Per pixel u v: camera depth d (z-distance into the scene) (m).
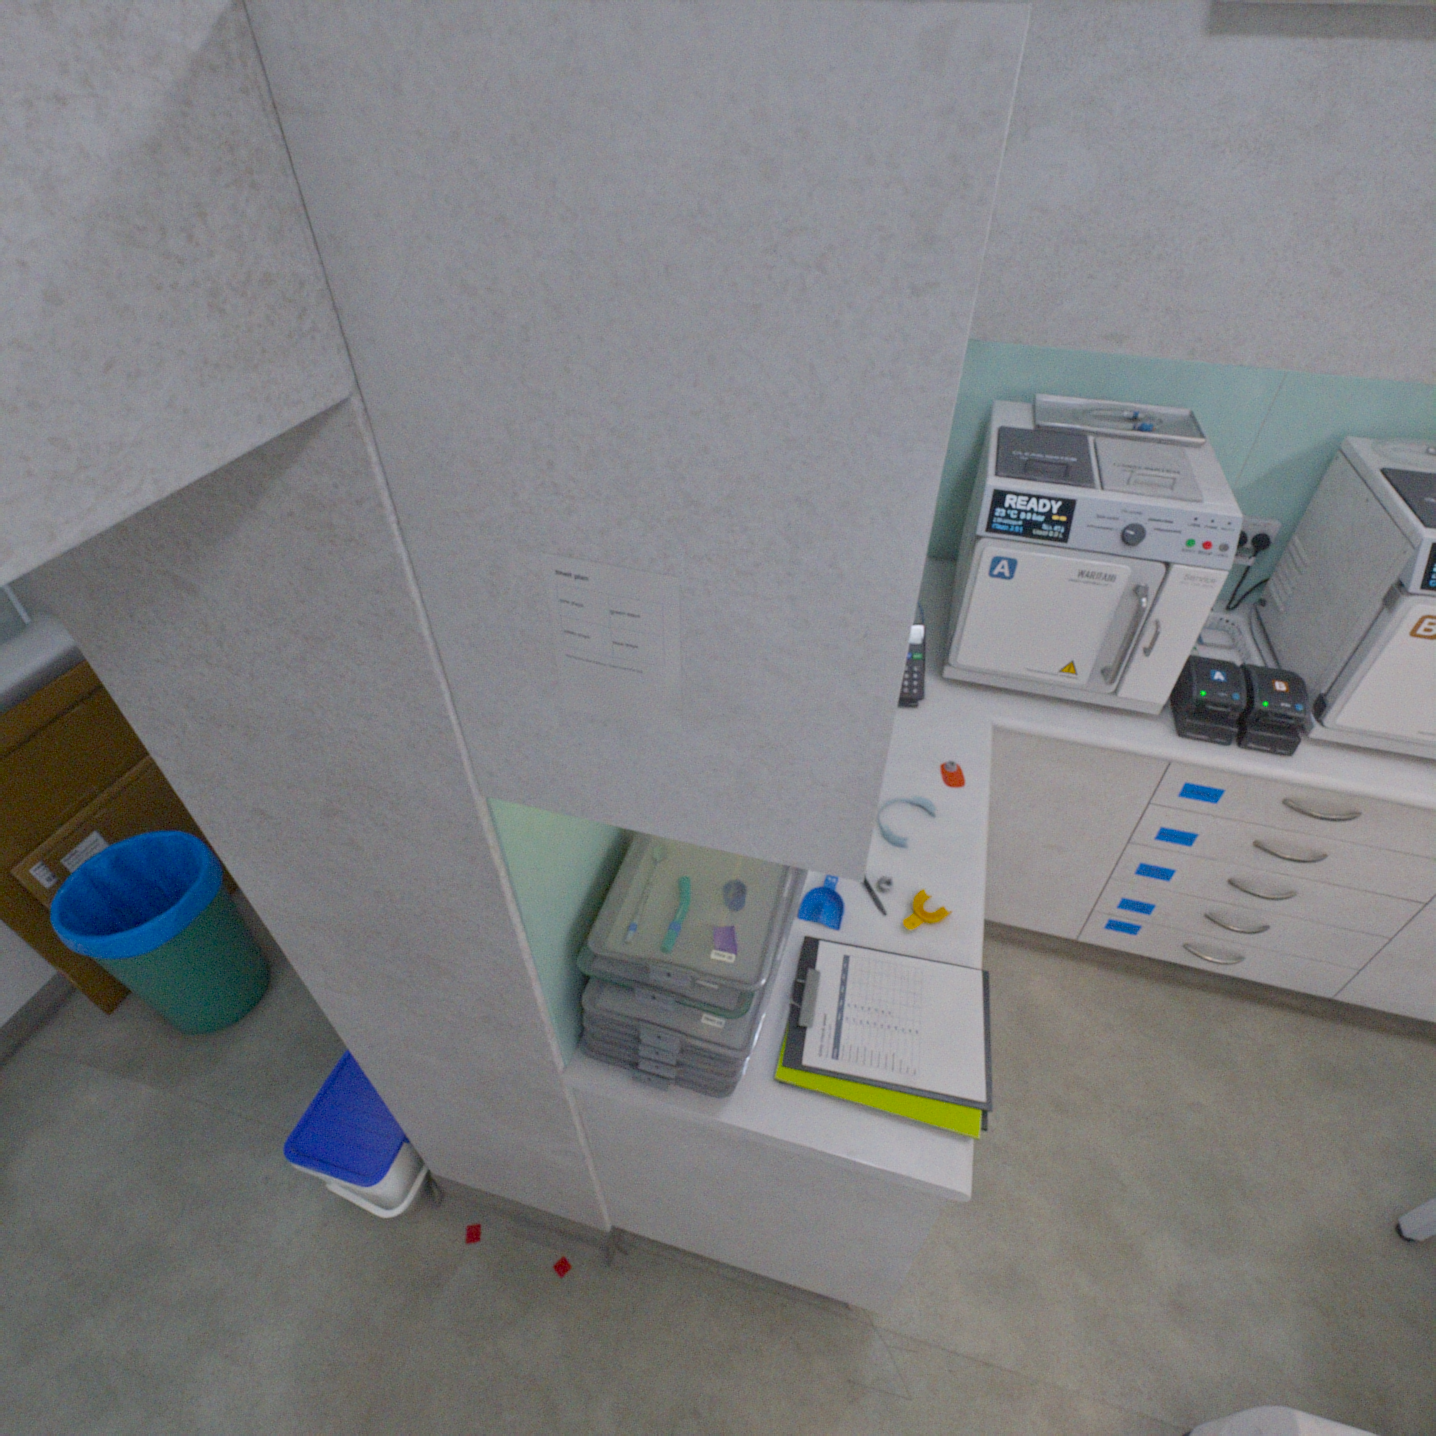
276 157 0.426
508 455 0.517
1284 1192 1.856
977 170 0.357
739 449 0.472
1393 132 1.506
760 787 0.659
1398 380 1.752
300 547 0.613
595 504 0.524
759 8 0.341
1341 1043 2.133
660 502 0.510
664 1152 1.301
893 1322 1.656
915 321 0.403
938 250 0.380
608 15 0.356
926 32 0.332
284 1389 1.558
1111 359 1.869
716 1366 1.597
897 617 0.518
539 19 0.364
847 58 0.344
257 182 0.418
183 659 0.749
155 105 0.361
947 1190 1.064
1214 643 1.986
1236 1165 1.898
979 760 1.676
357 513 0.576
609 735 0.667
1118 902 2.072
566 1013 1.120
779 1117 1.122
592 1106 1.253
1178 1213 1.819
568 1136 1.333
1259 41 1.476
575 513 0.533
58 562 0.704
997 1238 1.775
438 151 0.411
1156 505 1.523
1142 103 1.574
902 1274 1.376
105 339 0.358
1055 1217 1.808
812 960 1.291
